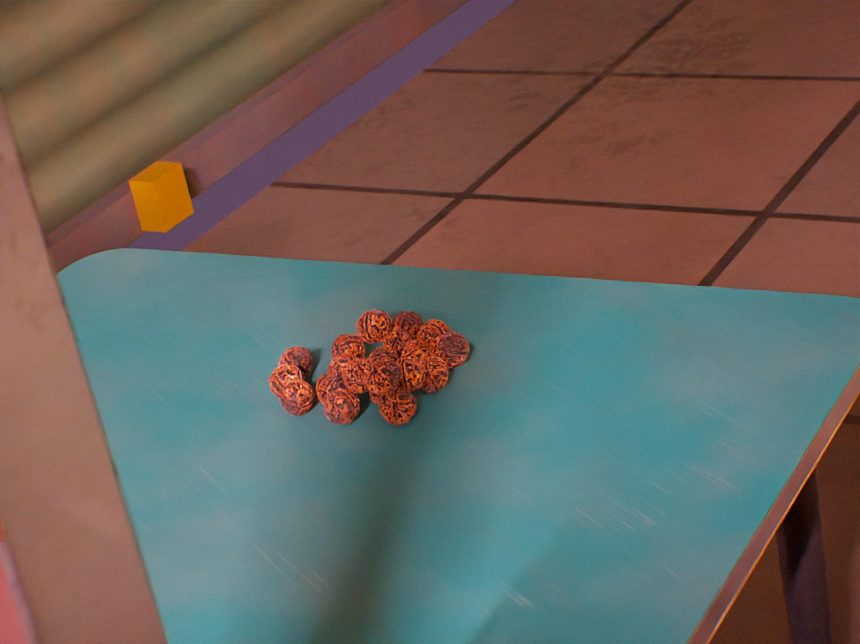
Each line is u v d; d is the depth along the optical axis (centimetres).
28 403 52.1
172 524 101.9
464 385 109.5
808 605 114.2
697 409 102.2
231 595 94.8
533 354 111.3
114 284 132.2
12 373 51.4
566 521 95.0
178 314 125.7
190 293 128.4
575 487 97.6
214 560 98.0
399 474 102.1
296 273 128.0
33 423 52.3
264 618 92.4
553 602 89.1
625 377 106.8
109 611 55.7
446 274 123.3
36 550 52.9
